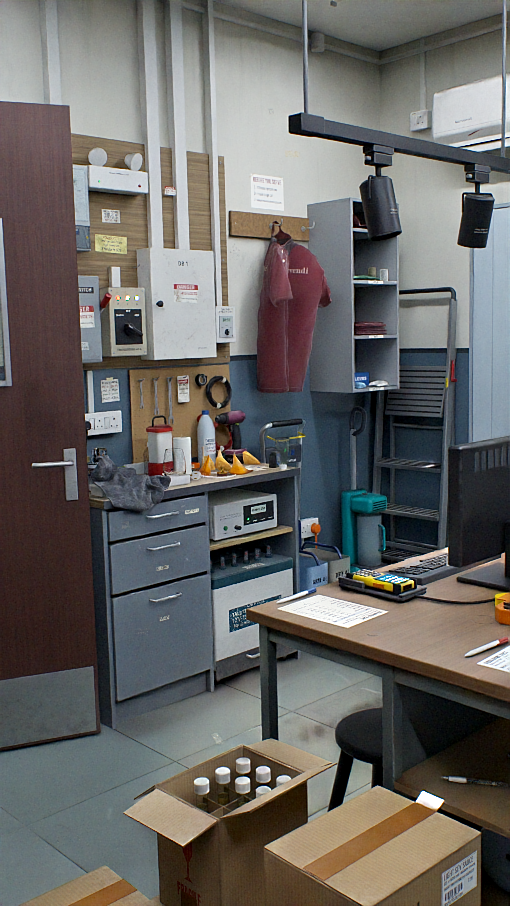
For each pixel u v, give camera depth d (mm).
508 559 2253
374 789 1698
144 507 3243
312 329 4222
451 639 1864
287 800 1811
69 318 3042
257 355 4147
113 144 3574
